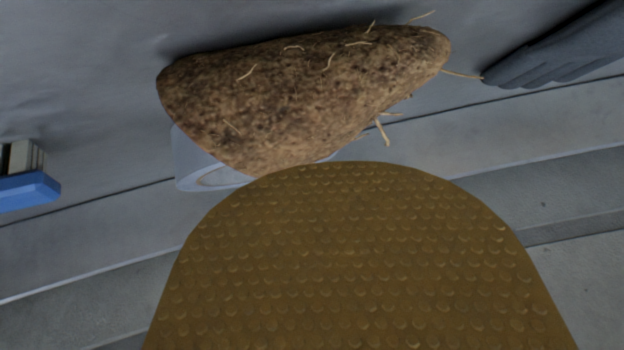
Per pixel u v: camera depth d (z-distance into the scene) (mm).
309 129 233
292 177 182
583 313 441
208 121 229
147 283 486
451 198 165
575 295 447
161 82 241
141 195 491
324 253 150
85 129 323
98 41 226
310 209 166
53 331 476
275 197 173
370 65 238
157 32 230
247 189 179
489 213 158
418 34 252
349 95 236
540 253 465
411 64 243
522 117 493
